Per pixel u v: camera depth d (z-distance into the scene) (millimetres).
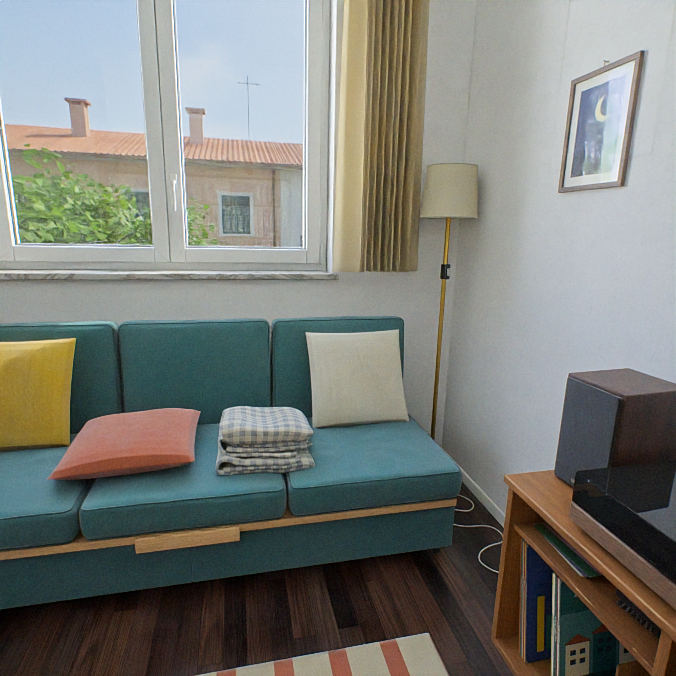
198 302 2120
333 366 1987
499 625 1242
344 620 1494
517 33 1804
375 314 2327
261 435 1595
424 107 2026
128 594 1578
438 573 1710
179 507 1442
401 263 2166
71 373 1811
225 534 1498
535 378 1757
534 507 1045
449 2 2069
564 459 1115
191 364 1979
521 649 1199
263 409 1849
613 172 1361
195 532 1476
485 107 2046
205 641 1406
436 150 2207
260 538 1576
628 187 1319
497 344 2007
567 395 1096
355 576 1685
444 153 2219
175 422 1695
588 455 1044
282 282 2186
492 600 1590
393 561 1767
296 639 1420
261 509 1503
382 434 1908
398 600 1580
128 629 1441
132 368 1936
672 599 732
